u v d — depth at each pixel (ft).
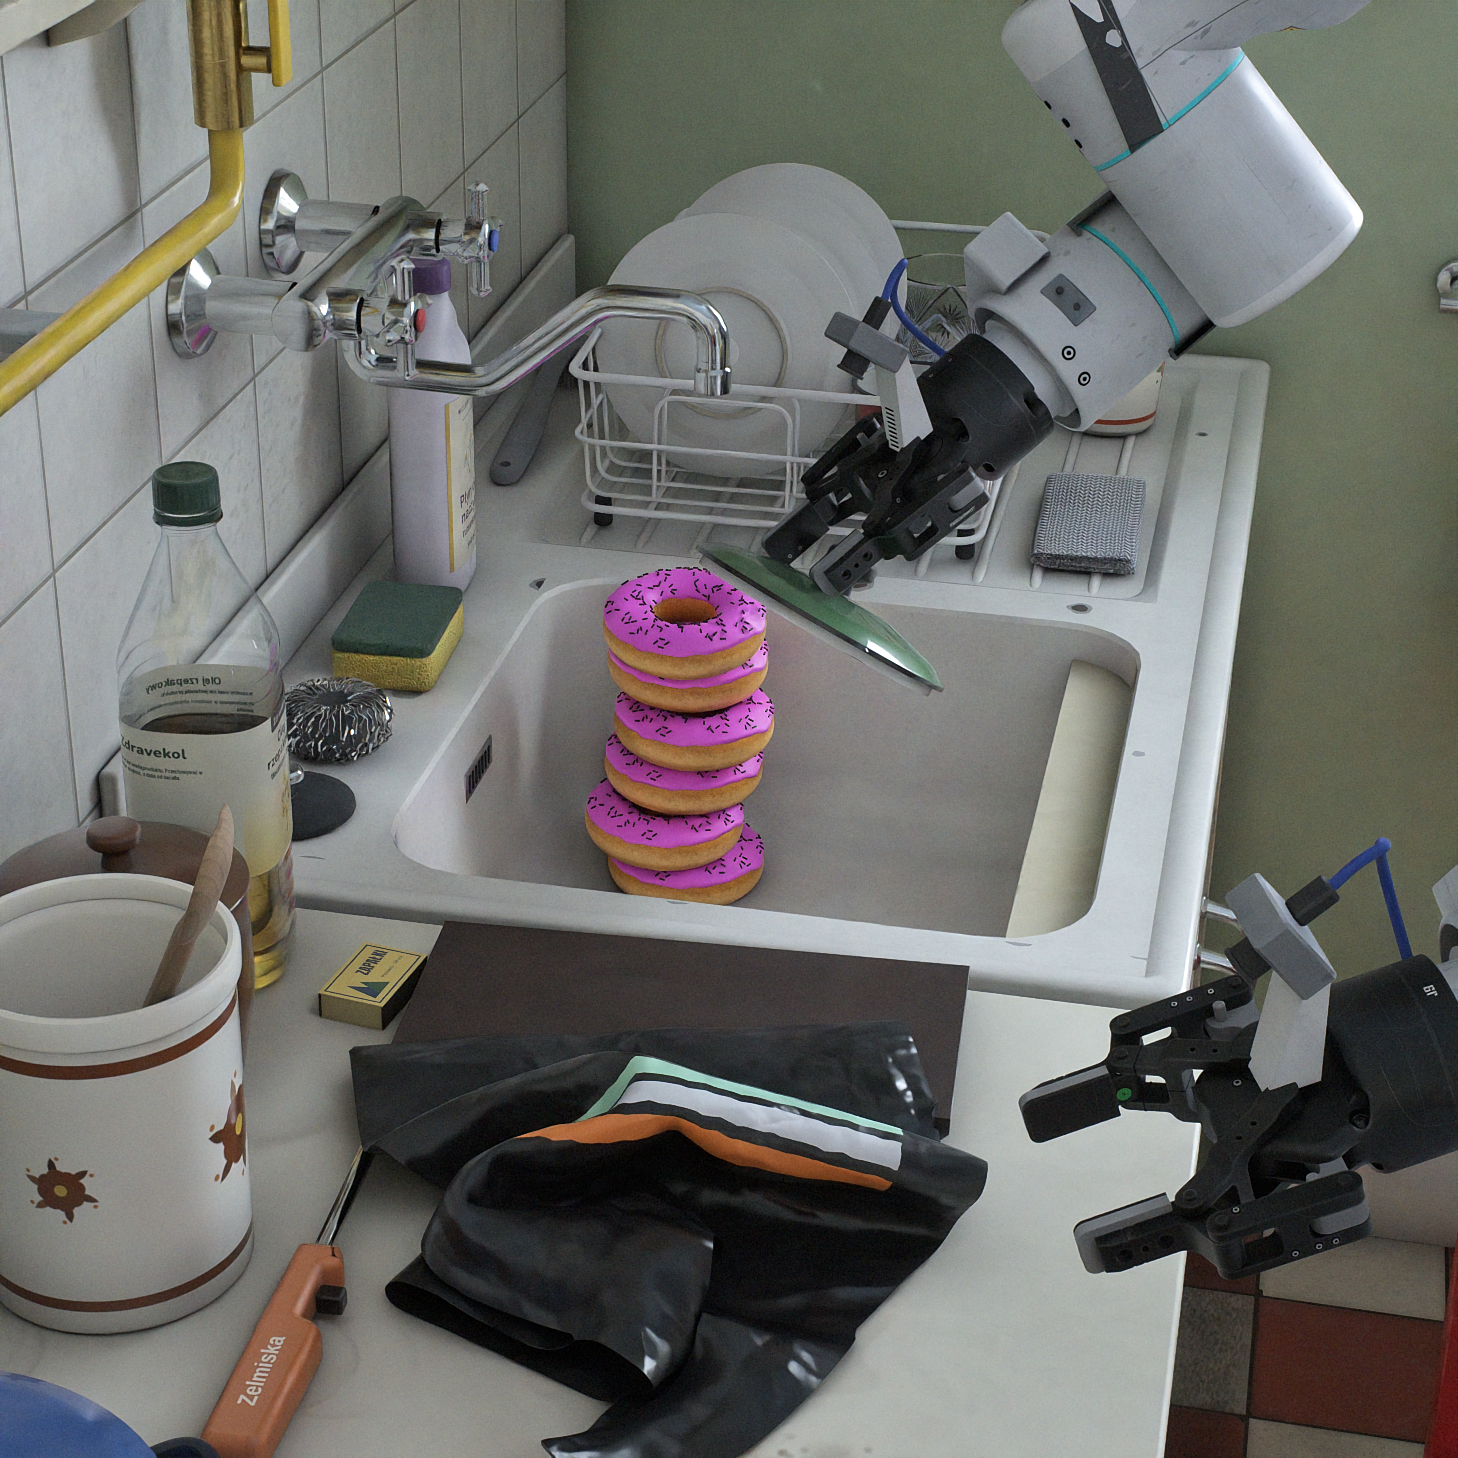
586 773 6.724
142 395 5.303
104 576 5.219
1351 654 8.293
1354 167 7.683
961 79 7.792
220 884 3.731
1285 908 3.578
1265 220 5.166
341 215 5.825
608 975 4.942
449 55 6.927
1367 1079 3.607
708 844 6.251
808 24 7.812
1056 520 6.834
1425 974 3.668
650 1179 4.350
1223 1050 3.756
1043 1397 4.088
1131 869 5.440
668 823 6.239
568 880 6.468
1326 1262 8.967
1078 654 6.419
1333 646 8.293
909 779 6.627
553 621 6.538
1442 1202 8.976
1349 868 3.567
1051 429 5.542
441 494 6.309
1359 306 7.844
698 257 6.750
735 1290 4.270
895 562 6.734
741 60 7.892
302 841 5.489
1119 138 5.169
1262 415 7.512
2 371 4.379
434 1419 4.029
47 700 5.033
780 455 6.900
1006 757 6.557
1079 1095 3.815
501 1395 4.075
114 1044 3.949
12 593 4.847
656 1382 3.985
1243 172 5.148
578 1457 3.901
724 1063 4.654
